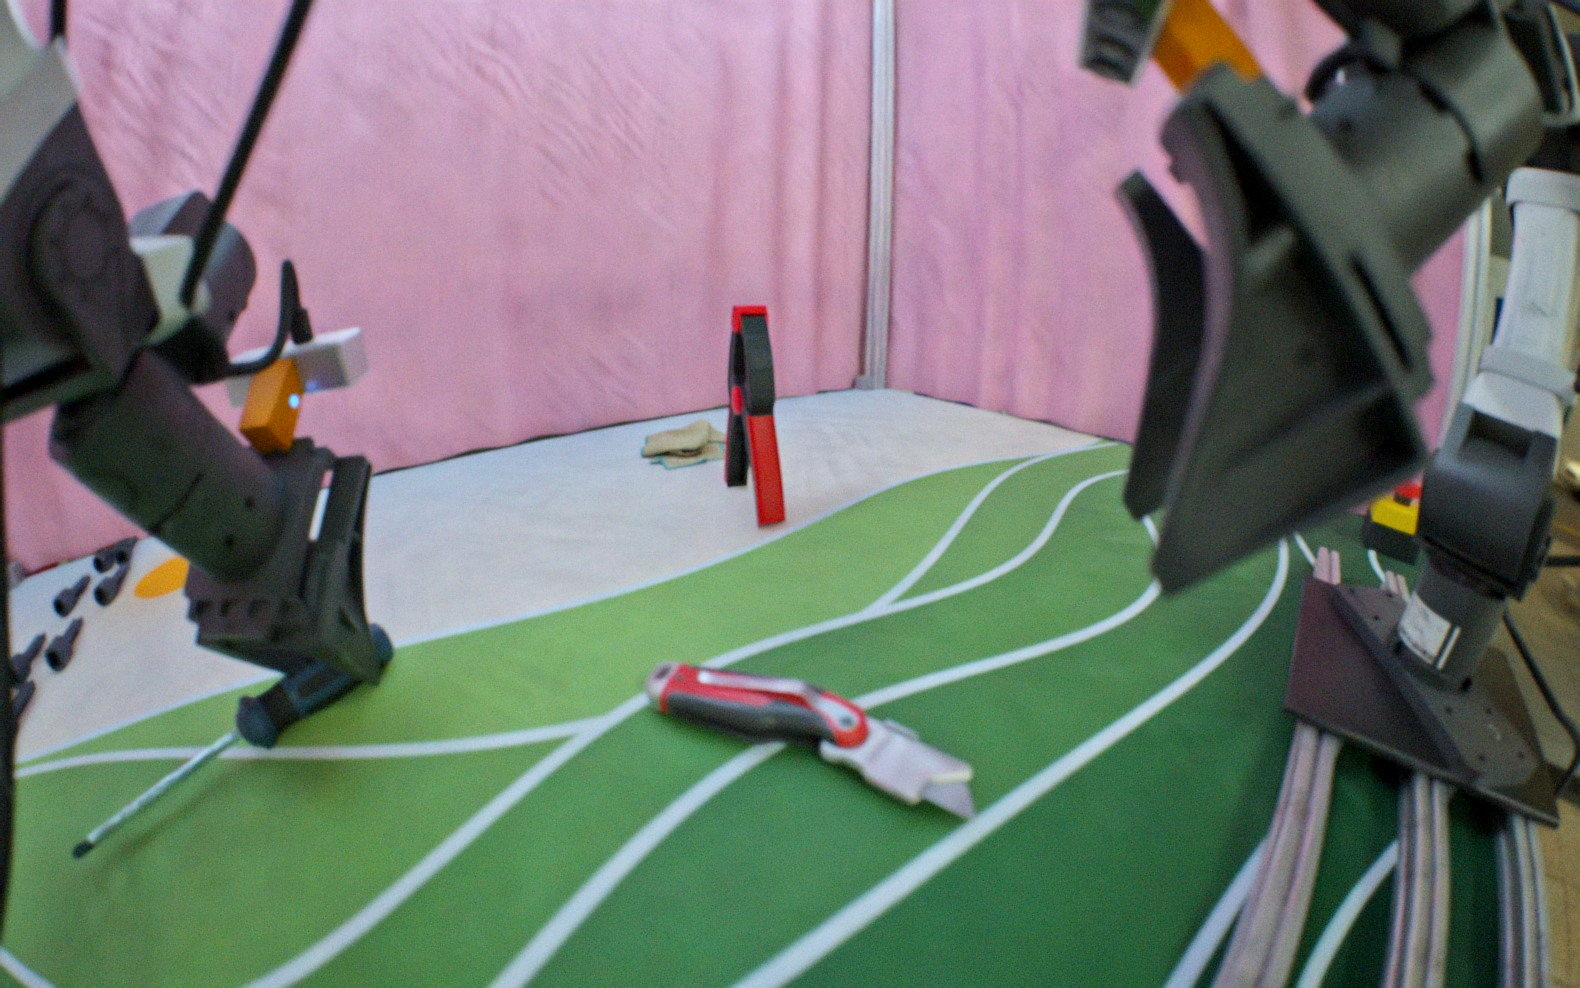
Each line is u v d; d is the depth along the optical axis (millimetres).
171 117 255
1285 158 73
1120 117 641
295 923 110
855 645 313
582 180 650
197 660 221
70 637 172
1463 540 155
